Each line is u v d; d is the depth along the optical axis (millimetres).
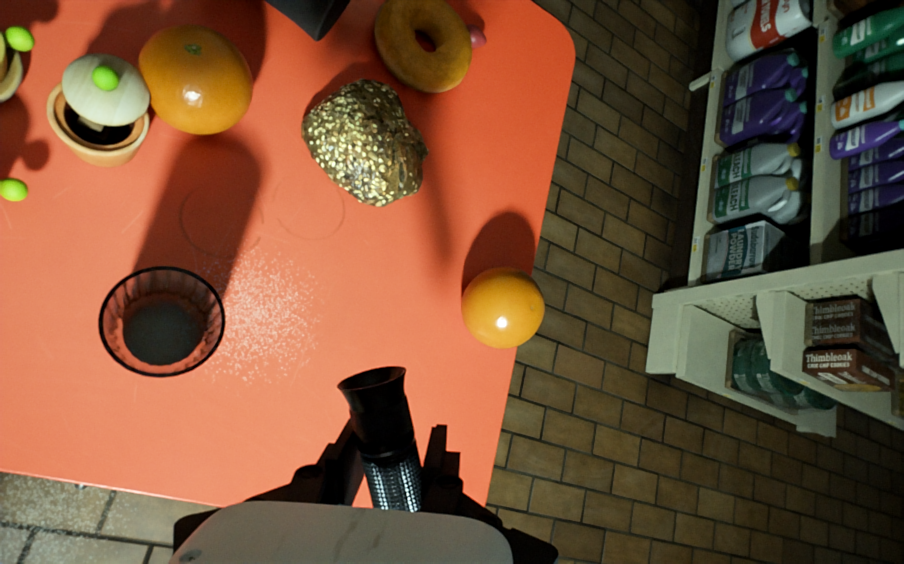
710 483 1934
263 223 453
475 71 587
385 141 471
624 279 1880
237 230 442
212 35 386
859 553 2317
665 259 1999
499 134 590
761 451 2101
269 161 463
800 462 2212
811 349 1554
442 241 534
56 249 380
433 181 540
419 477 241
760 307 1587
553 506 1593
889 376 1476
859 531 2342
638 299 1898
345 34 517
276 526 165
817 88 1743
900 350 1247
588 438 1695
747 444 2066
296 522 168
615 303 1841
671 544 1798
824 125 1679
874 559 2365
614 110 1988
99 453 375
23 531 1010
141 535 1097
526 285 489
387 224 508
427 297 517
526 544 186
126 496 1095
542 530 1562
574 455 1659
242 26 469
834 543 2241
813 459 2259
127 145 374
